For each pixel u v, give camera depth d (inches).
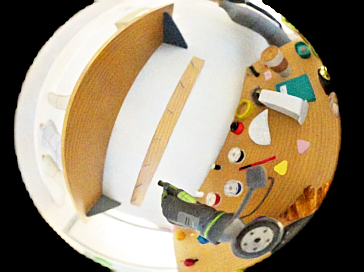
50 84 10.14
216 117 17.64
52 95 7.34
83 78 5.10
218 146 18.26
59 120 13.30
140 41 8.86
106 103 10.79
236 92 17.67
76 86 4.97
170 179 17.86
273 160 6.84
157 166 17.31
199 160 18.09
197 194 15.41
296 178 3.28
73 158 6.90
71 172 6.45
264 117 9.27
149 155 16.17
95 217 29.30
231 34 15.96
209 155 18.23
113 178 16.56
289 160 4.89
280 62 4.72
